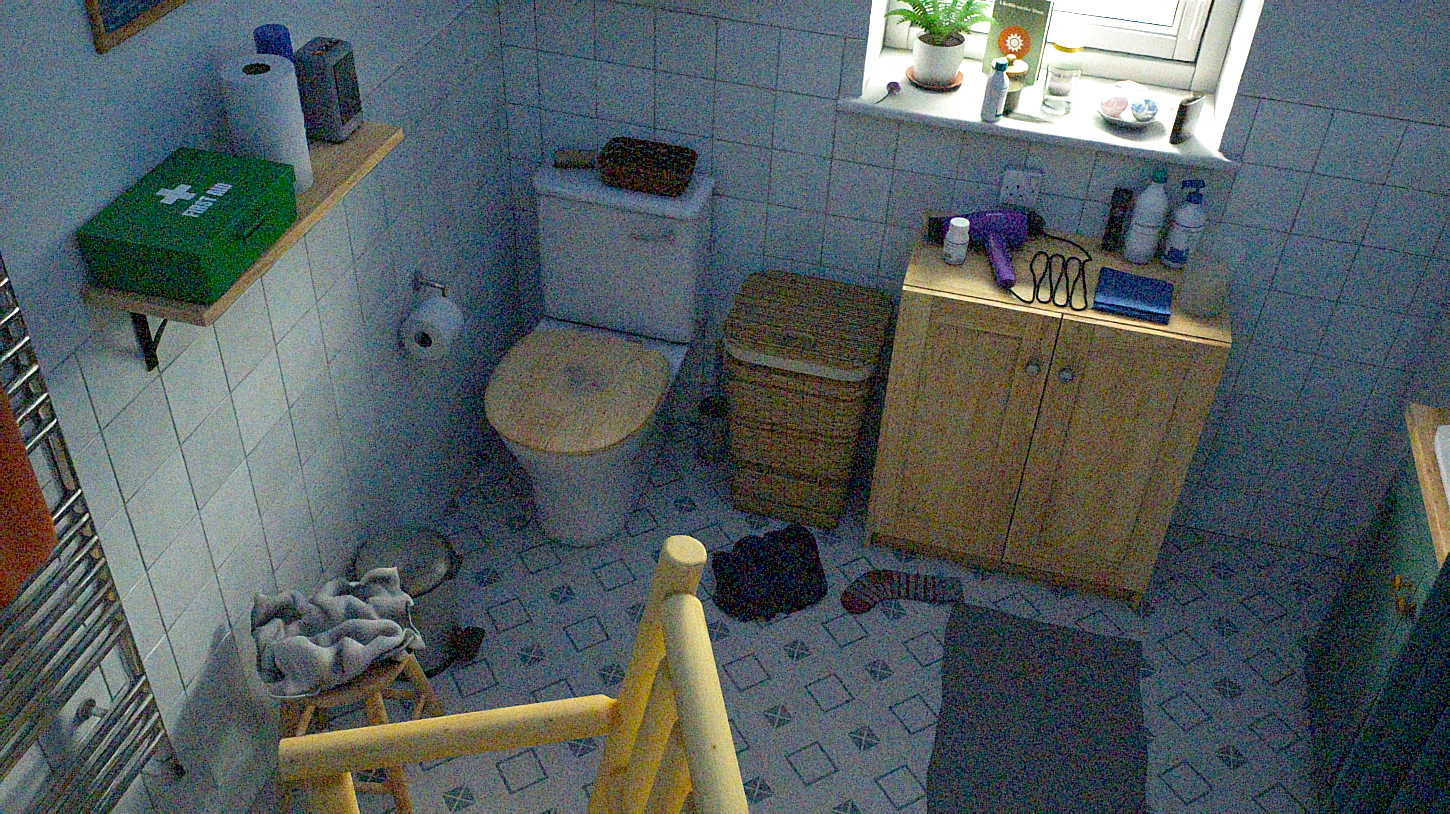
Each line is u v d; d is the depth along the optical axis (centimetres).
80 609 188.5
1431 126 272.1
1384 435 318.1
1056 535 316.1
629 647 307.2
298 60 216.2
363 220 266.2
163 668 228.0
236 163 199.7
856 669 305.4
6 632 173.3
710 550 333.6
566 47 313.1
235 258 189.1
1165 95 306.3
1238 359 316.1
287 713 246.1
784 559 323.9
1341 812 153.8
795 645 310.2
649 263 320.7
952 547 326.2
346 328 268.1
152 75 194.1
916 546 335.3
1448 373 281.7
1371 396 312.8
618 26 306.4
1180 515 348.2
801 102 305.5
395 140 229.6
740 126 313.3
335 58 216.9
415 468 316.3
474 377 341.9
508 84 323.4
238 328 229.6
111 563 207.7
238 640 251.2
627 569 327.0
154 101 195.7
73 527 182.8
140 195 190.9
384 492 301.8
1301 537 342.3
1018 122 293.7
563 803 273.6
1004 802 278.3
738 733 289.5
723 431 354.4
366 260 270.8
